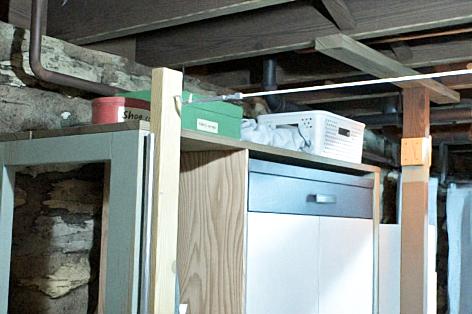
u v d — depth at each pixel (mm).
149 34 2537
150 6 1968
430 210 4234
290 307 1980
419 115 2505
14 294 1985
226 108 1945
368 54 2131
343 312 2232
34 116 2064
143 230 1510
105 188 2148
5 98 1990
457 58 2267
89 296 2203
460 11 1840
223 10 1824
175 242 1536
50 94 2119
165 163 1521
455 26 2280
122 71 2364
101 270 2122
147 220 1490
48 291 2079
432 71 2754
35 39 1929
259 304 1857
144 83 2439
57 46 2148
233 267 1823
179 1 1902
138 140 1514
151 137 1509
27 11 2191
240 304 1798
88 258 2217
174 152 1546
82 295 2186
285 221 1977
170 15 1917
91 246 2202
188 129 1647
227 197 1858
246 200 1830
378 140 3982
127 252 1500
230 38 2305
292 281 1994
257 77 2746
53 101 2123
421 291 2411
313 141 2242
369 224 2411
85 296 2193
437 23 1888
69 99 2179
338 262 2220
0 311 1775
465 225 4224
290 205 2002
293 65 2649
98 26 2094
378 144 3970
